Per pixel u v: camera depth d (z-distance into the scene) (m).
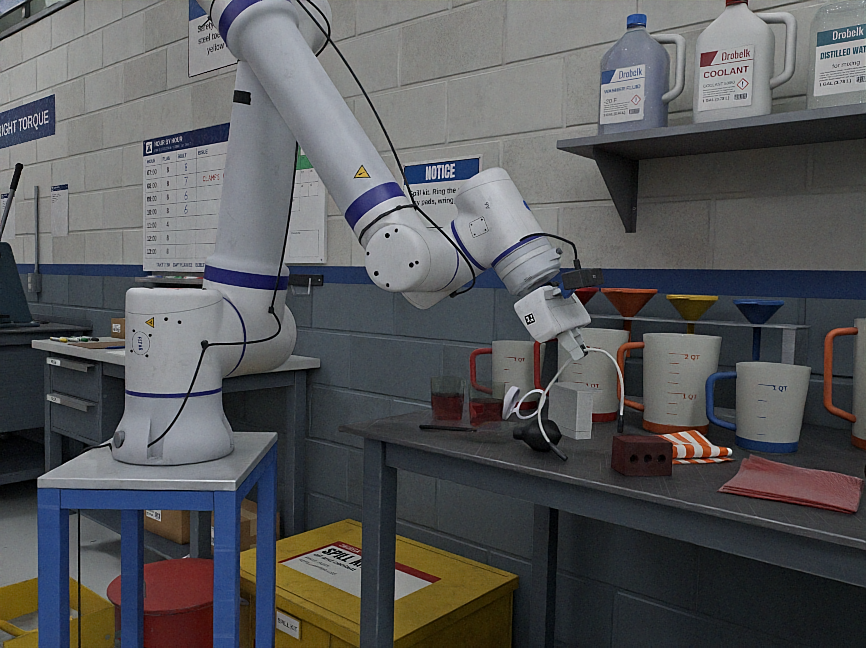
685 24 1.730
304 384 2.597
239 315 1.310
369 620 1.431
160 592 1.763
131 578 1.424
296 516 2.604
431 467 1.328
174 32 3.191
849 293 1.522
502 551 2.126
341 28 2.500
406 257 1.046
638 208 1.819
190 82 3.120
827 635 1.568
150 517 2.780
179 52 3.169
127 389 1.211
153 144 3.305
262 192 1.325
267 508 1.424
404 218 1.076
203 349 1.204
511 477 1.213
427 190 2.261
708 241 1.712
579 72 1.915
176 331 1.182
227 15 1.145
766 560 0.954
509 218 1.145
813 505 0.959
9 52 4.395
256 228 1.332
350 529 2.390
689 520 1.019
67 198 3.928
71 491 1.092
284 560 2.113
